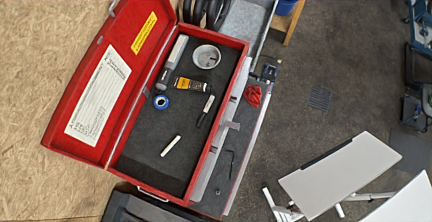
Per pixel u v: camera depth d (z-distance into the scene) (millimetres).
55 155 687
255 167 2178
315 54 2501
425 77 2421
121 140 924
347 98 2352
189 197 878
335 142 2224
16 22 406
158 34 1015
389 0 2774
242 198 2101
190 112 999
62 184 759
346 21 2638
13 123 488
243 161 1246
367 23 2637
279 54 2502
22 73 475
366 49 2524
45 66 543
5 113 455
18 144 520
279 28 2339
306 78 2420
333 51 2513
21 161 543
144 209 1254
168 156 949
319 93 2372
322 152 2201
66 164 757
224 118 978
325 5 2707
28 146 559
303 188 1194
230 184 1200
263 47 2528
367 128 2255
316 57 2490
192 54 1076
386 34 2594
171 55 1040
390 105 2322
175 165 939
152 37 982
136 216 1243
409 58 2497
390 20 2664
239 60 1003
